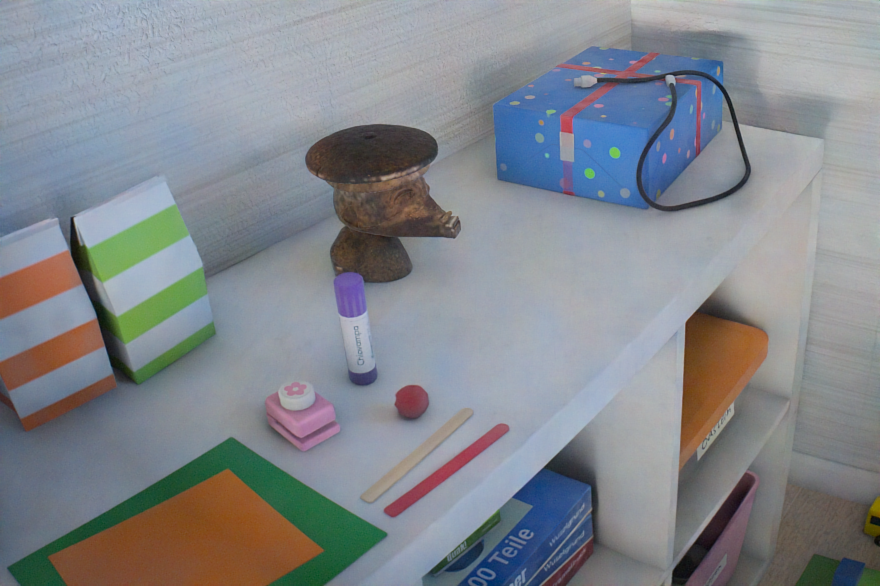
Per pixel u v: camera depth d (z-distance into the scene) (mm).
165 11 717
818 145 1022
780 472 1130
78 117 652
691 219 858
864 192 1237
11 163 601
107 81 674
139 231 609
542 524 752
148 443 522
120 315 573
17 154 605
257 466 510
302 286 745
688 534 868
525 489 802
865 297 1267
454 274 768
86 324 559
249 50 799
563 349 654
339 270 744
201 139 760
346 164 705
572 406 593
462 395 599
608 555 843
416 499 490
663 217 865
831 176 1262
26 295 526
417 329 683
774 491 1142
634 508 816
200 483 486
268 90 822
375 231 742
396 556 443
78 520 433
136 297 589
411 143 742
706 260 778
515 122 932
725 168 972
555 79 1016
